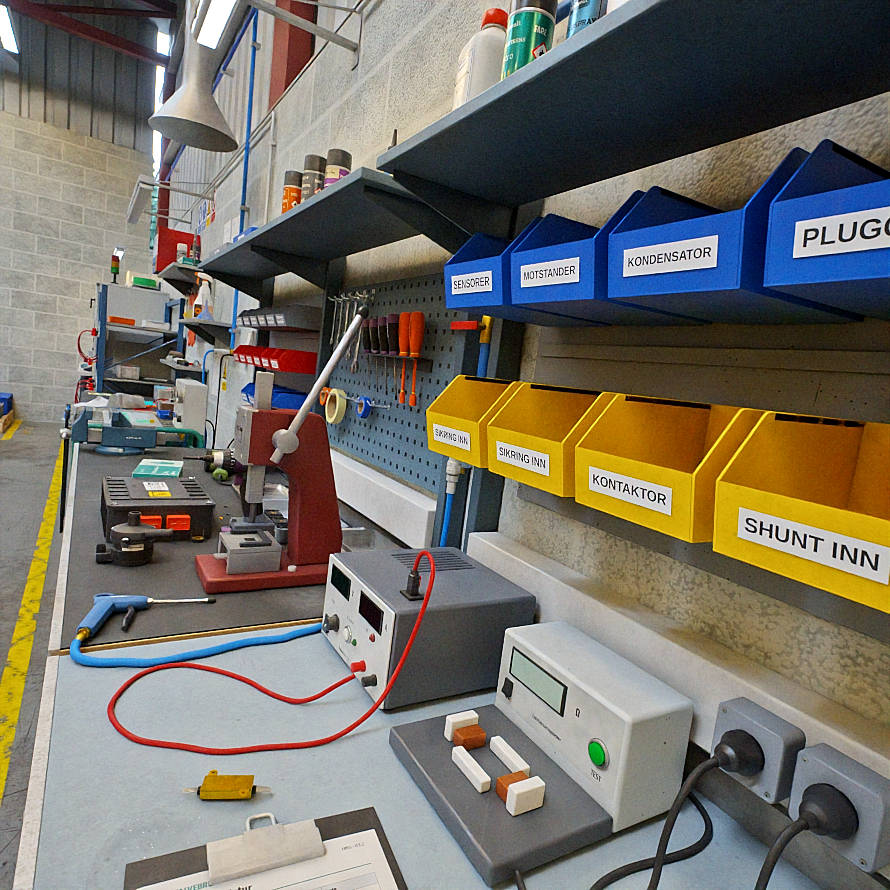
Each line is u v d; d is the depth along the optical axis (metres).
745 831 0.679
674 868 0.612
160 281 7.061
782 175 0.507
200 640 0.942
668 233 0.555
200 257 4.539
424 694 0.826
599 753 0.641
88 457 2.181
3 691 2.228
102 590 1.082
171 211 7.387
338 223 1.352
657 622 0.779
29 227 7.906
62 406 8.399
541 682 0.728
